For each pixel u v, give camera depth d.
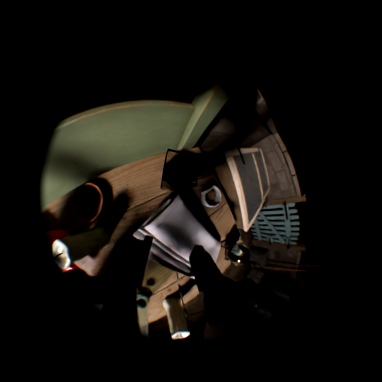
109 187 0.156
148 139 0.186
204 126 0.200
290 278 0.742
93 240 0.085
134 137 0.153
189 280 0.186
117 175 0.170
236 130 0.412
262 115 0.256
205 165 0.298
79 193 0.105
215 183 0.300
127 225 0.161
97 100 0.051
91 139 0.082
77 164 0.093
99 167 0.154
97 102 0.054
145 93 0.094
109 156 0.151
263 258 1.089
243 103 0.199
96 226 0.117
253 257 1.287
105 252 0.119
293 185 0.682
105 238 0.118
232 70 0.051
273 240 1.158
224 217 0.288
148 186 0.202
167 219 0.137
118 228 0.150
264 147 0.839
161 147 0.250
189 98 0.148
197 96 0.124
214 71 0.064
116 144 0.137
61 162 0.057
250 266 1.467
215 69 0.060
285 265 0.896
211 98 0.109
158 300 0.130
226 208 0.300
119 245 0.140
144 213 0.185
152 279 0.148
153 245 0.123
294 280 0.631
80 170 0.110
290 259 0.806
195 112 0.155
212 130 0.344
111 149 0.138
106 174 0.156
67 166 0.074
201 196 0.248
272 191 0.978
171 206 0.146
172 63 0.052
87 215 0.114
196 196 0.256
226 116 0.263
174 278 0.172
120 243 0.143
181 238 0.141
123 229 0.155
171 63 0.052
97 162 0.137
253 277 1.244
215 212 0.275
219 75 0.066
